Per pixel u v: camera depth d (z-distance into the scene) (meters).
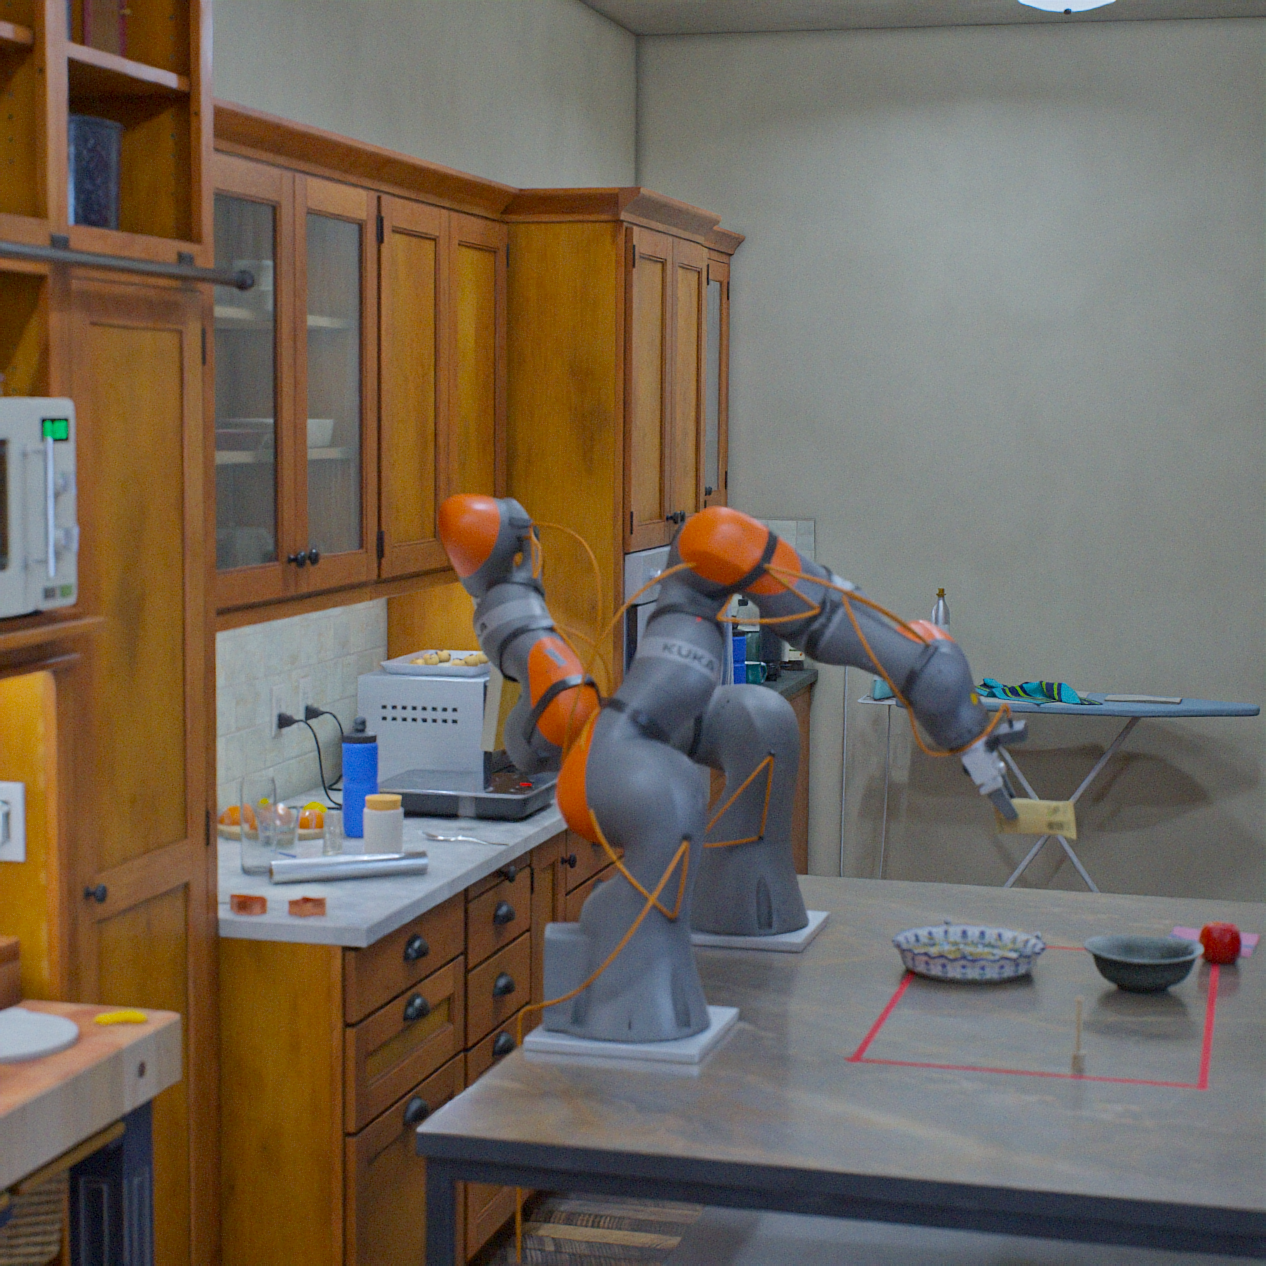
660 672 3.685
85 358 3.548
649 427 5.883
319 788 5.455
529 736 4.127
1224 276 7.605
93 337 3.586
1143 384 7.699
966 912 4.639
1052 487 7.801
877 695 7.609
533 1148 3.168
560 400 5.707
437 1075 4.465
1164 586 7.738
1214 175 7.585
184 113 3.939
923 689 3.776
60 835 3.521
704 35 7.959
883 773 8.027
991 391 7.824
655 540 5.938
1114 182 7.665
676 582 3.813
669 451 6.047
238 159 4.225
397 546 5.018
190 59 3.927
